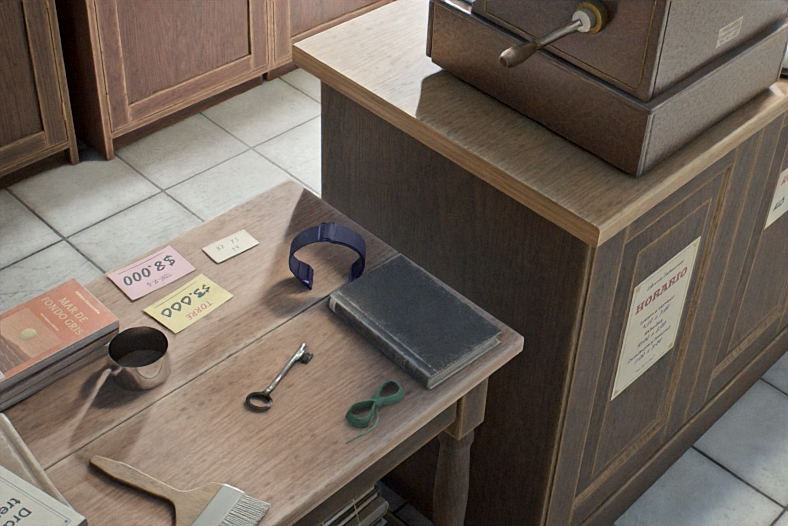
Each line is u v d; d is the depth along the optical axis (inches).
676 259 75.37
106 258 107.78
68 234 109.74
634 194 64.06
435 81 70.78
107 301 63.61
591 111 64.59
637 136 63.15
